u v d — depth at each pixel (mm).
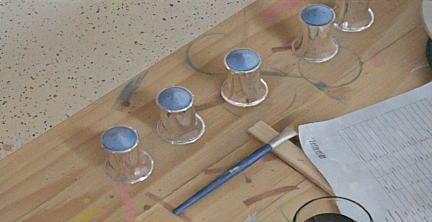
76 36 2252
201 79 1276
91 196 1189
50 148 1228
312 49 1264
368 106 1242
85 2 2306
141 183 1196
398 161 1196
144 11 2284
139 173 1189
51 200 1188
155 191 1189
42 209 1182
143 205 1179
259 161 1206
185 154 1215
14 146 2097
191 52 1301
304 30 1231
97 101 1264
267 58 1290
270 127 1215
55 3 2309
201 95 1263
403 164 1194
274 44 1302
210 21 2260
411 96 1247
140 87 1273
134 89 1272
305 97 1254
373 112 1237
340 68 1277
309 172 1177
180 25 2257
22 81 2189
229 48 1302
